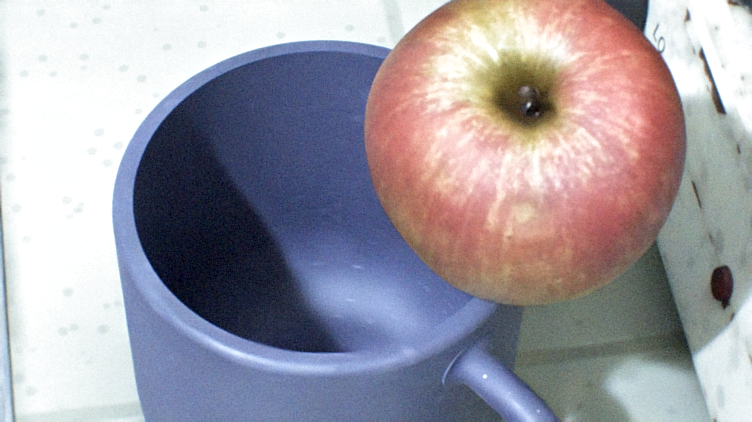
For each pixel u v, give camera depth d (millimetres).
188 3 546
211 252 454
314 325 469
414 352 365
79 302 481
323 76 419
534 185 326
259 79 415
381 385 368
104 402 463
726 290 432
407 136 334
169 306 370
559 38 335
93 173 506
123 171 391
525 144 328
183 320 368
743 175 427
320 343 465
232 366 366
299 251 469
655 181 333
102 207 500
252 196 448
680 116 340
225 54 534
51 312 479
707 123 446
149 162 400
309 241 467
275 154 438
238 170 437
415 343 366
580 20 337
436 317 464
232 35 538
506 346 396
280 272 470
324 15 544
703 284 448
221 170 433
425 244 340
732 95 436
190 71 530
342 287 472
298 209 457
